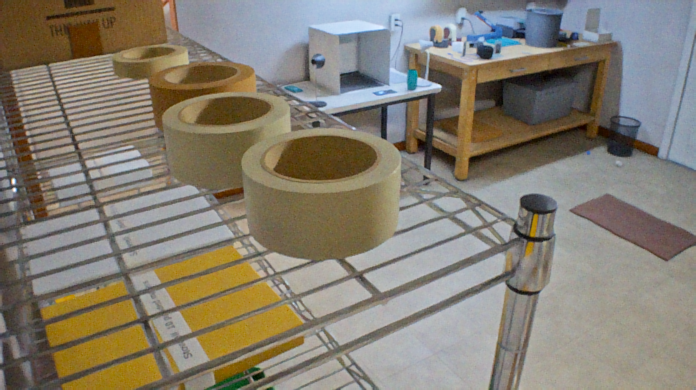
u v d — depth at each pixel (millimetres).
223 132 410
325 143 404
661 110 4326
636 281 2911
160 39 932
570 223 3488
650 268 3017
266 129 426
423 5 4128
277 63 3676
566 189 3924
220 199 3824
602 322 2618
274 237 344
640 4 4237
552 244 364
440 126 4474
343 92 3527
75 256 869
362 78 3828
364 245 346
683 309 2679
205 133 410
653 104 4376
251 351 272
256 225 353
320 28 3510
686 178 4080
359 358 2441
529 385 2272
